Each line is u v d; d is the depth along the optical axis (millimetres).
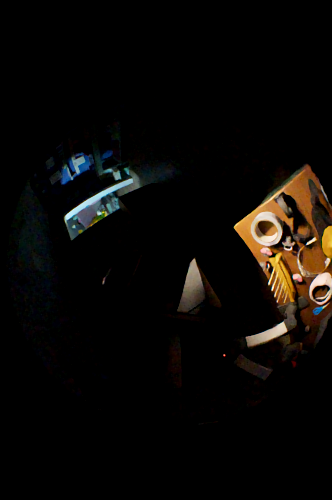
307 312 223
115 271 79
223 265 1615
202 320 94
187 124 626
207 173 1066
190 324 88
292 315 258
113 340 1374
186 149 968
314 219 100
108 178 2236
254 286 1595
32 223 868
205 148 813
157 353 68
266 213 253
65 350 580
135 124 893
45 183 912
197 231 1976
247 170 703
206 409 596
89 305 1493
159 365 61
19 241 427
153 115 617
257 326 1491
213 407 590
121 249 1771
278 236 242
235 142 542
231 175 875
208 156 877
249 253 1349
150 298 81
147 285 1822
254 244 378
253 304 1569
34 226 947
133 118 742
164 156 1270
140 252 110
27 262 619
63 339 685
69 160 1048
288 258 270
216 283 1508
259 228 321
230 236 1458
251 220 330
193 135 740
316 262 157
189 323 86
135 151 1541
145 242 127
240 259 1553
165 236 1980
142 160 1642
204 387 1248
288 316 271
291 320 248
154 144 1167
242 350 303
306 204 123
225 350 1373
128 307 72
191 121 560
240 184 874
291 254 253
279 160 357
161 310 78
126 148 1606
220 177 988
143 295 78
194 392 1215
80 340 967
